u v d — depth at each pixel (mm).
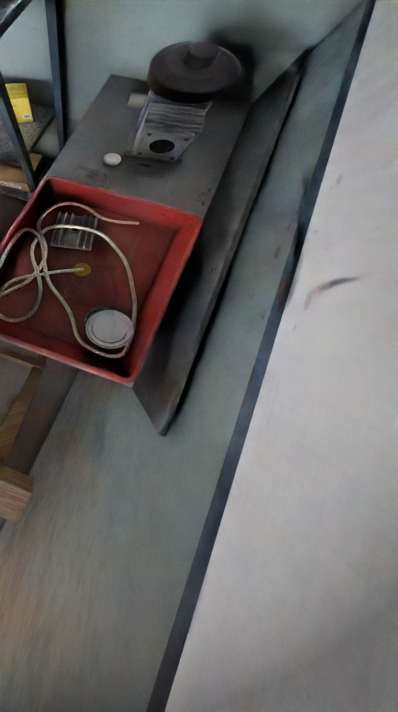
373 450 159
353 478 161
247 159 523
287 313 271
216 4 525
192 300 437
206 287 414
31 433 1141
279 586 168
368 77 339
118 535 345
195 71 455
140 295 538
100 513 413
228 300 380
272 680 151
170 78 461
